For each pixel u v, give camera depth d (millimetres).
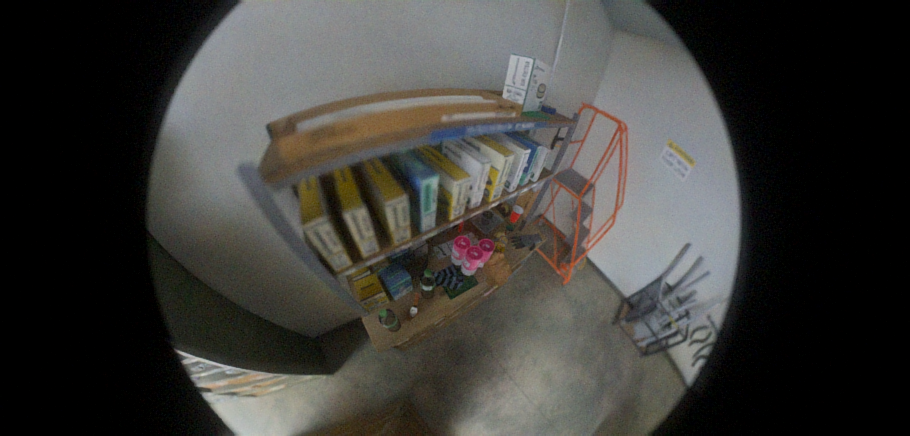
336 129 267
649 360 1013
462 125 385
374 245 495
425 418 955
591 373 1126
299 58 272
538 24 506
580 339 1403
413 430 724
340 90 400
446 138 385
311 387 958
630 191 1342
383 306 802
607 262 1799
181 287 213
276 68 250
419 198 487
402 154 517
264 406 642
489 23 444
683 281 846
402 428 575
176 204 189
